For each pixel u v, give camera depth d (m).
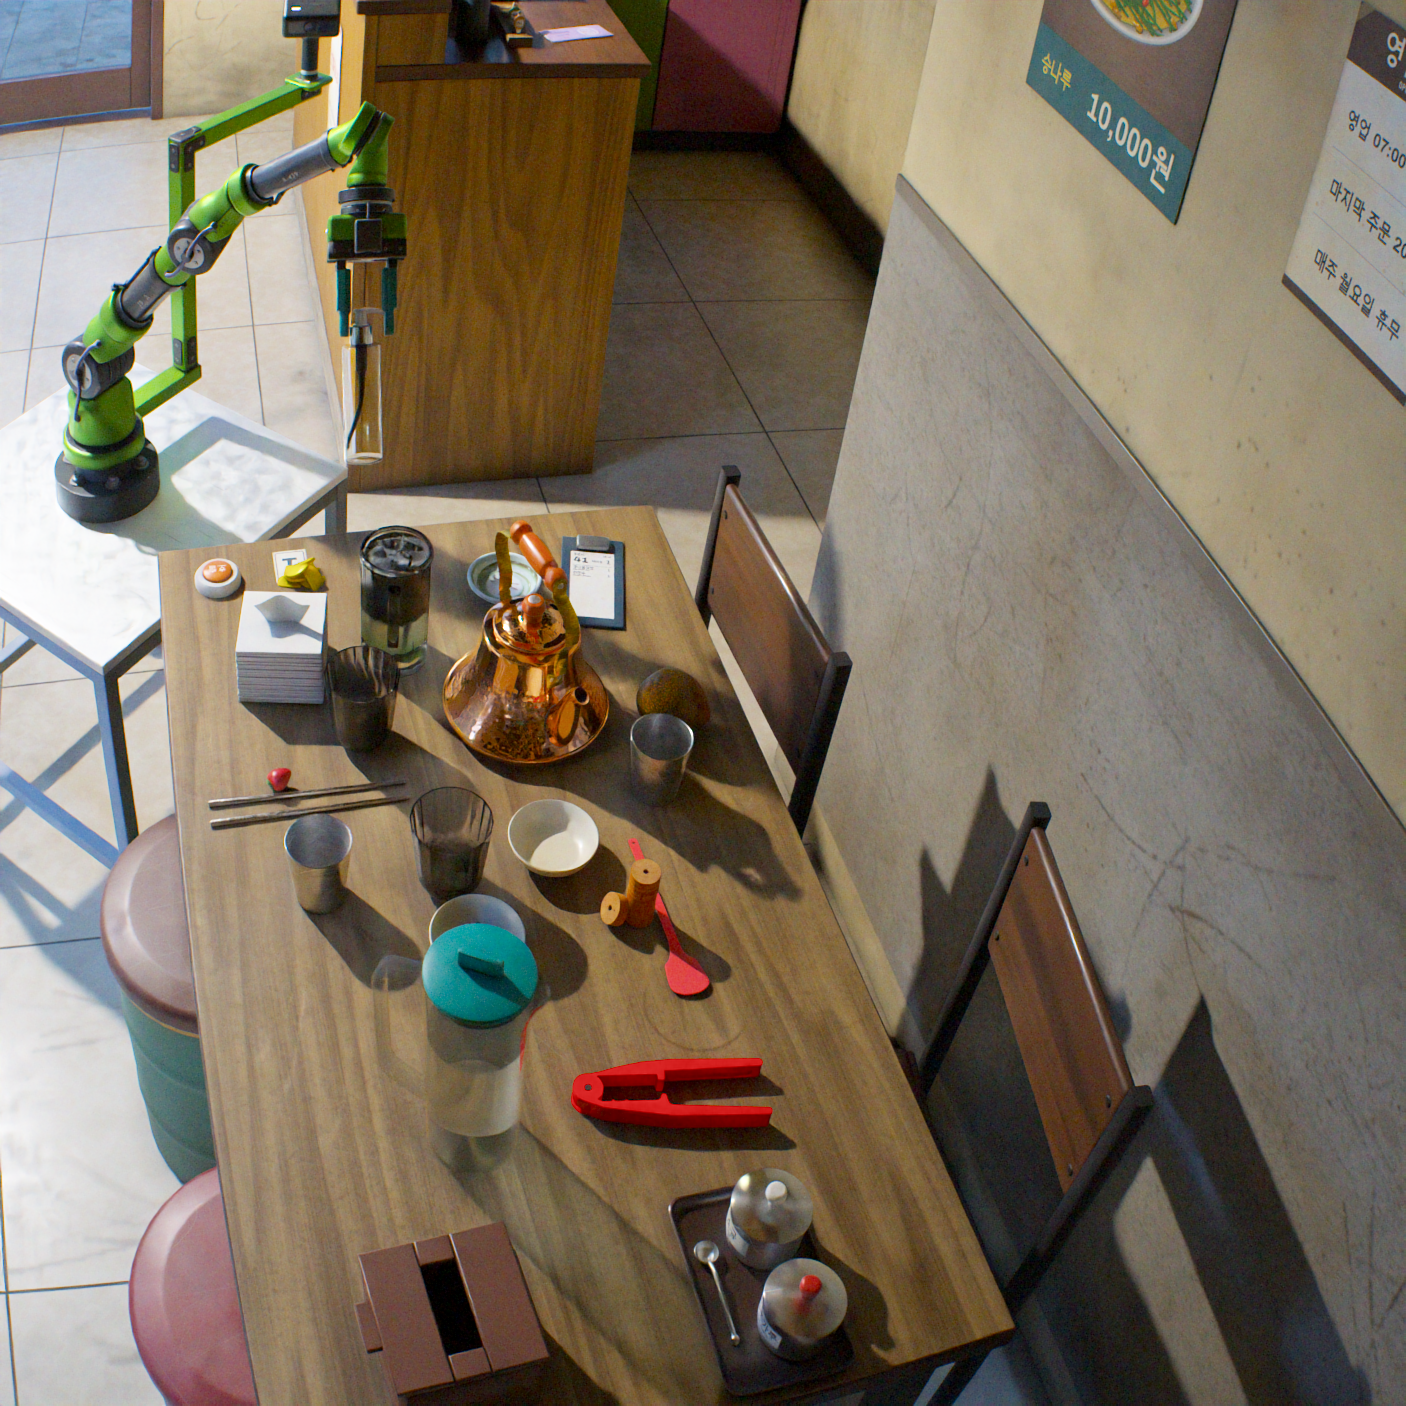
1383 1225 1.350
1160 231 1.599
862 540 2.429
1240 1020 1.584
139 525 2.162
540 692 1.729
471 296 3.079
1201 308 1.548
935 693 2.236
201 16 4.422
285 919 1.551
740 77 4.690
